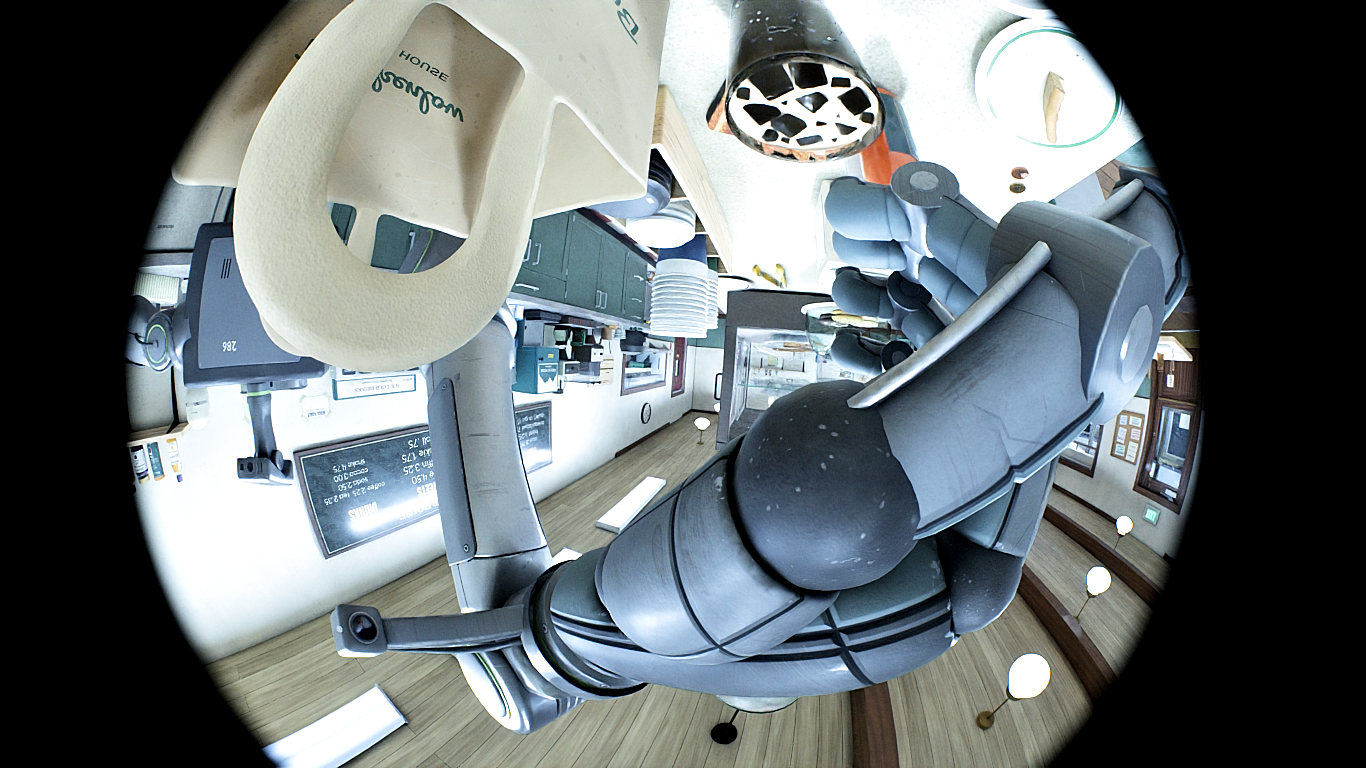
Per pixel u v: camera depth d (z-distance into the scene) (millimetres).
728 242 557
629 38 77
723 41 137
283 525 626
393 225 837
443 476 140
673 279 451
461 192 148
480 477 139
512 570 124
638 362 9075
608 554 59
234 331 145
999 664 503
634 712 871
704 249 469
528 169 58
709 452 5008
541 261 1793
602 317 2559
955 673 651
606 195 130
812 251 614
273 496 603
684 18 115
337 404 1053
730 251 587
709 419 7689
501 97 144
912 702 622
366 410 1241
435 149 117
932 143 175
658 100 201
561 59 52
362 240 96
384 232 807
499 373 181
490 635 76
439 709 593
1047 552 1094
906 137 140
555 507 2821
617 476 3780
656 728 787
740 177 367
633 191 126
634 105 96
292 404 774
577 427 3485
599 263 2432
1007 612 828
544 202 142
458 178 142
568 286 2094
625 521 2615
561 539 2295
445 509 135
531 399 2712
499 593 115
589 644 60
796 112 113
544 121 57
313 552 773
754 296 1067
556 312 2238
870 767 330
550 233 1818
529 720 73
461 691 748
